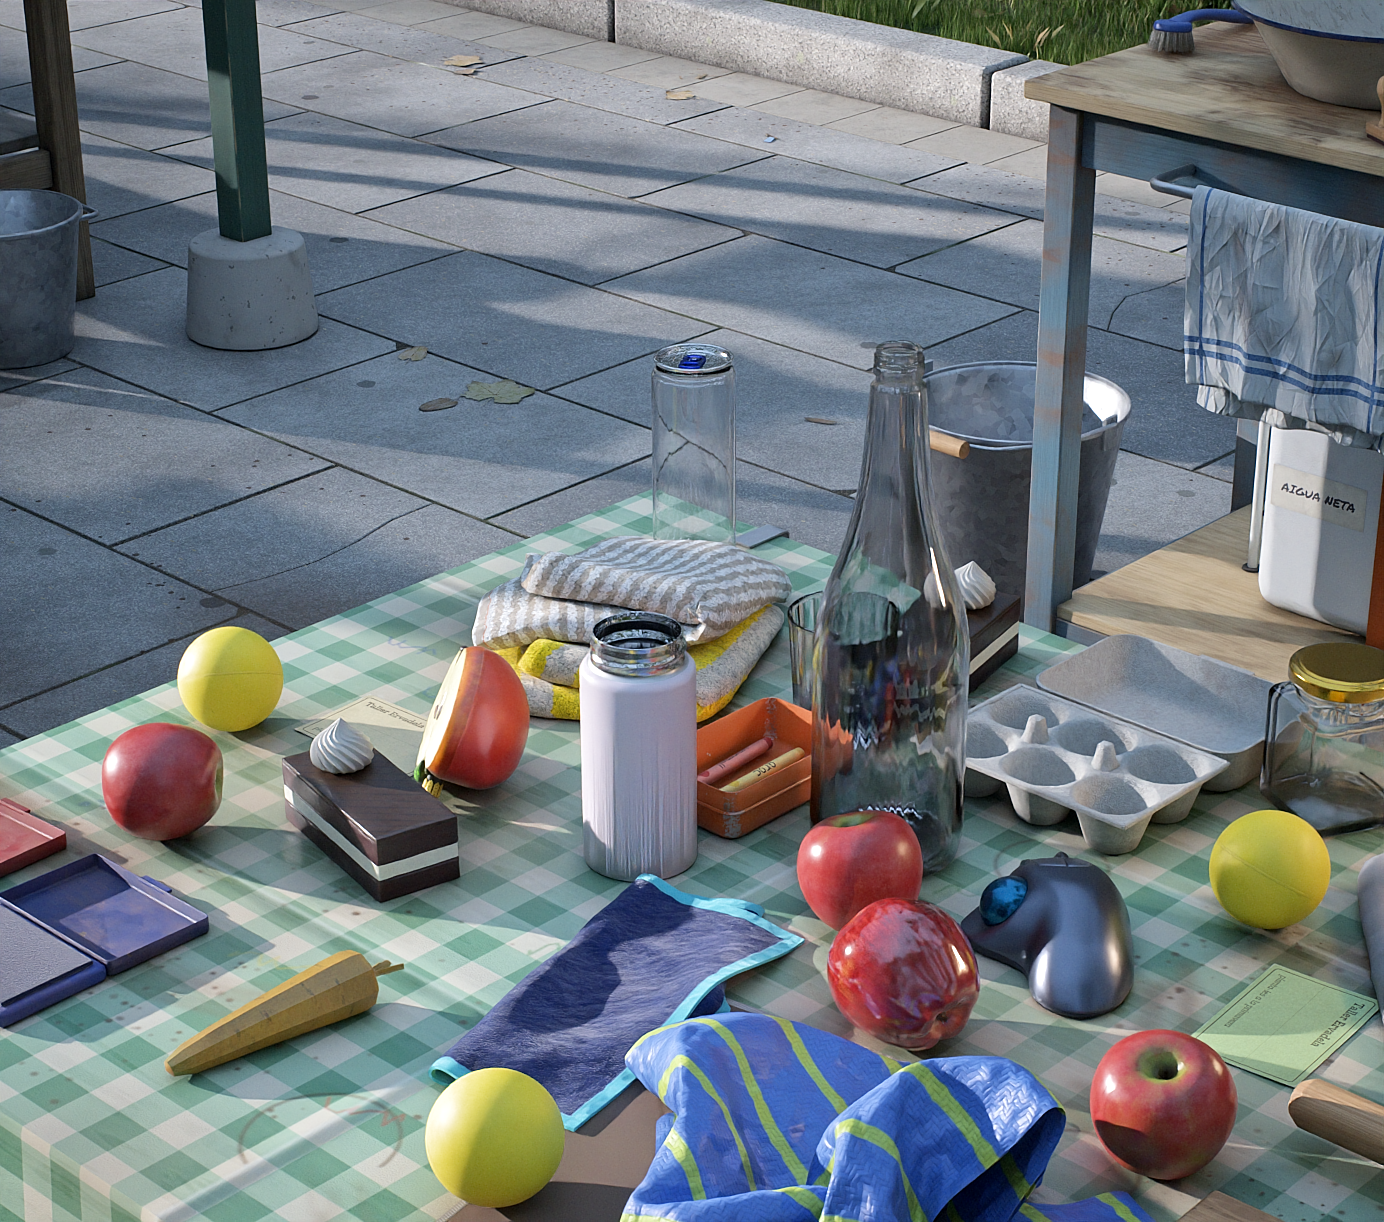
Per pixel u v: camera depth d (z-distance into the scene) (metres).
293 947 1.593
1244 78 3.107
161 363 4.519
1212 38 3.266
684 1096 1.337
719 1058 1.388
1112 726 1.761
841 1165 1.273
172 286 4.856
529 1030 1.495
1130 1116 1.367
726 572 1.899
